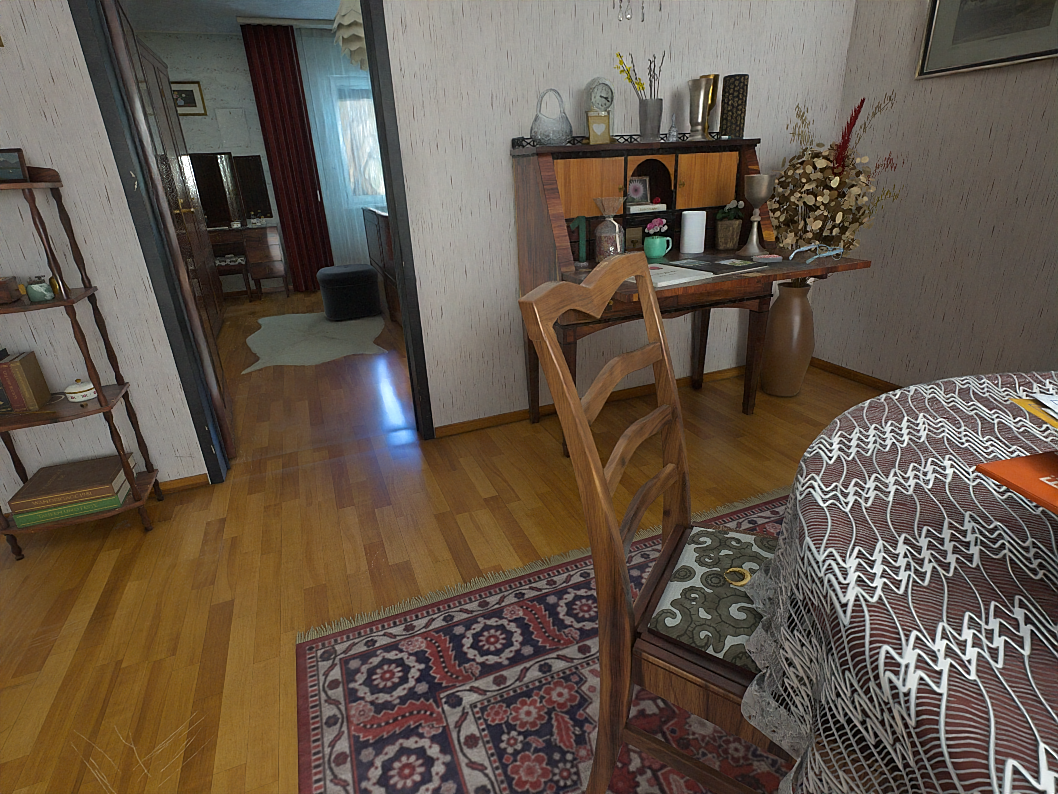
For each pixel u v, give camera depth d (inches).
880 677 17.44
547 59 90.26
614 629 33.64
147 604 67.04
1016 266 90.80
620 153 89.11
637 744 36.44
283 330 184.89
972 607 19.43
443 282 96.25
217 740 50.27
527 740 48.66
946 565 21.44
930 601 19.68
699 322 116.09
